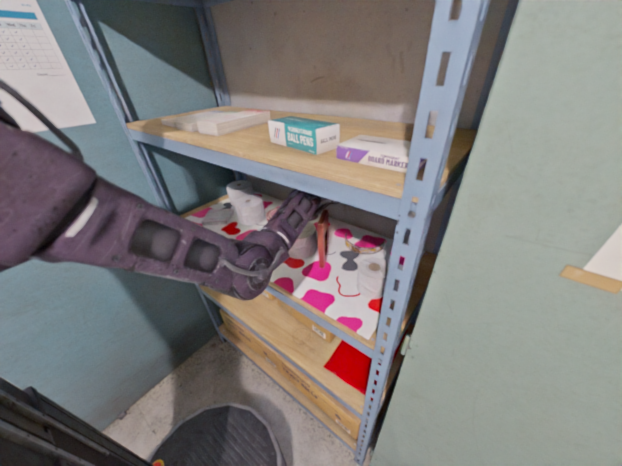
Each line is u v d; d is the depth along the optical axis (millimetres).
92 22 724
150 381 1297
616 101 185
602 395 296
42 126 714
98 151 831
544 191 237
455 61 230
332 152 477
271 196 1211
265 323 1058
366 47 645
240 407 1027
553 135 214
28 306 820
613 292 241
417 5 543
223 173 1232
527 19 192
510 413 398
